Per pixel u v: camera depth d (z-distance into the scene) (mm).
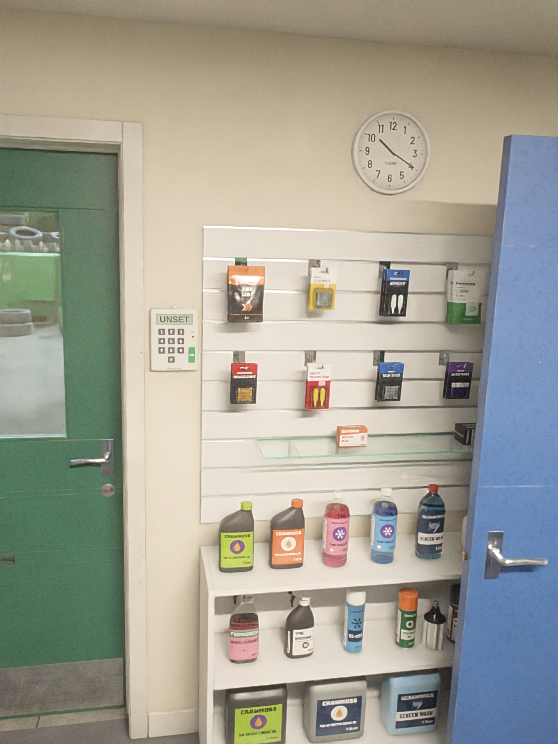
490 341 1643
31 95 1965
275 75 2082
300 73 2094
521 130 2267
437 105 2196
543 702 1875
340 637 2398
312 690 2301
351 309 2265
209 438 2264
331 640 2379
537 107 2261
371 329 2293
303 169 2157
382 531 2227
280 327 2231
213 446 2272
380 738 2373
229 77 2058
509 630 1813
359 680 2335
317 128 2139
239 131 2096
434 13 1830
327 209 2198
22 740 2427
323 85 2115
